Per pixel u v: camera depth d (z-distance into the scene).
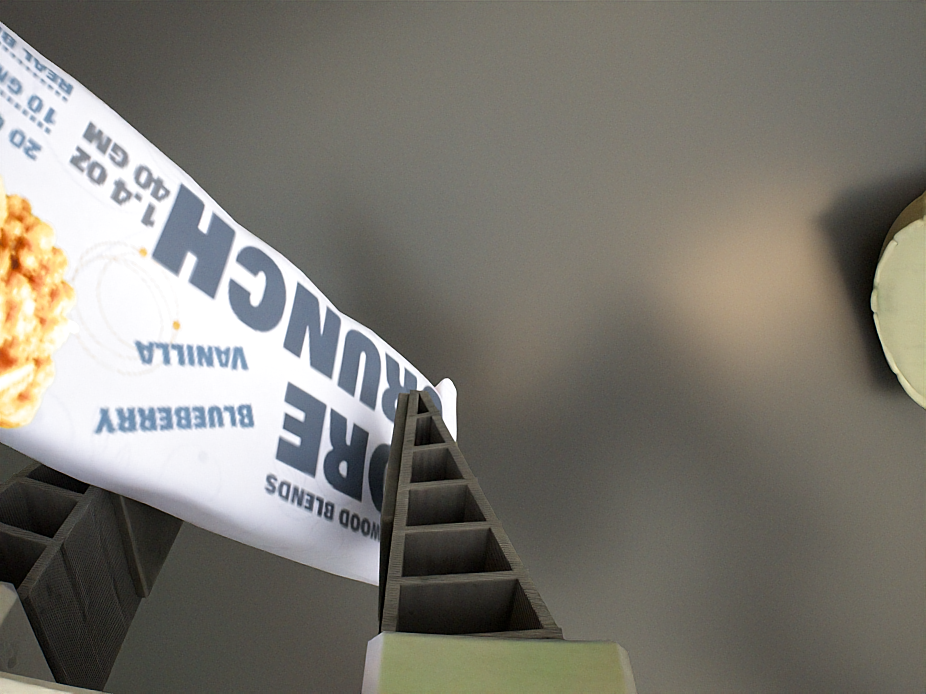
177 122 0.224
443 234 0.229
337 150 0.226
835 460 0.239
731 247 0.230
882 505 0.242
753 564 0.244
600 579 0.244
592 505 0.241
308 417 0.109
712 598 0.245
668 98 0.224
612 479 0.240
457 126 0.225
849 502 0.241
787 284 0.232
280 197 0.228
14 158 0.069
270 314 0.105
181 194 0.092
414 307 0.232
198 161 0.226
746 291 0.232
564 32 0.221
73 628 0.079
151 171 0.088
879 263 0.214
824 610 0.247
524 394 0.236
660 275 0.231
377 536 0.120
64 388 0.071
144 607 0.245
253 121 0.225
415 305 0.232
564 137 0.226
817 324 0.233
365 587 0.244
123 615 0.094
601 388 0.236
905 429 0.238
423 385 0.144
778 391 0.236
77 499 0.084
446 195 0.228
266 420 0.100
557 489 0.240
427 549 0.087
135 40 0.221
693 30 0.221
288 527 0.101
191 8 0.220
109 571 0.090
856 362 0.235
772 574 0.244
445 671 0.062
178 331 0.089
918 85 0.223
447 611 0.080
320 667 0.248
